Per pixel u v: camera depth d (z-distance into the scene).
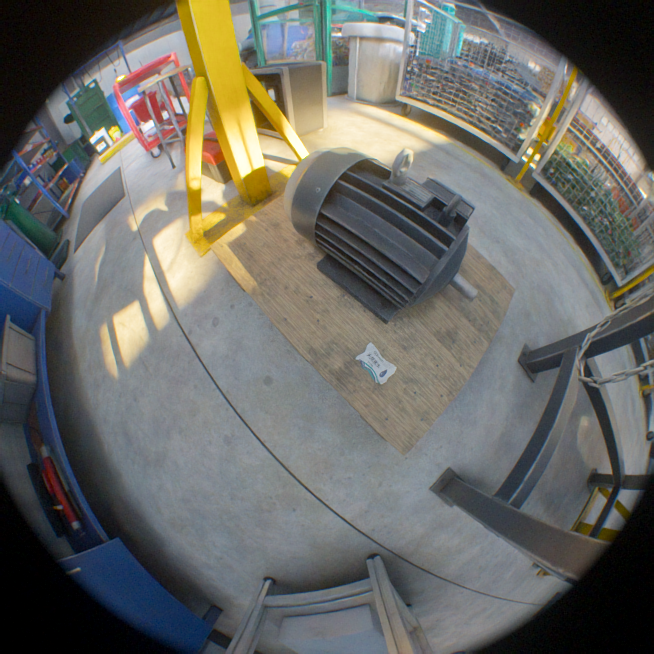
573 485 0.341
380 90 1.074
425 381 0.419
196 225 0.648
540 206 0.841
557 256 0.706
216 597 0.281
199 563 0.347
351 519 0.435
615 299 0.629
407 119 1.114
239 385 0.558
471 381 0.545
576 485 0.335
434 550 0.372
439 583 0.306
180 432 0.511
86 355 0.584
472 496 0.326
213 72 0.236
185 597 0.246
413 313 0.465
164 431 0.509
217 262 0.685
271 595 0.273
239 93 0.340
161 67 0.458
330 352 0.443
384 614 0.147
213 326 0.613
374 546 0.399
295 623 0.170
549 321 0.594
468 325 0.453
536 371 0.504
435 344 0.442
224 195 0.805
